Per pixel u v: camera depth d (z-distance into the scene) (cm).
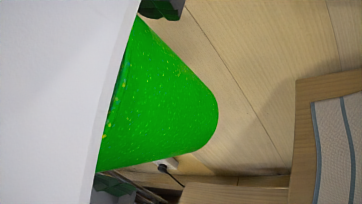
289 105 57.6
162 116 9.3
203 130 13.8
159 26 49.9
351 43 38.4
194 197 83.6
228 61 52.4
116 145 7.7
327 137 31.7
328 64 44.3
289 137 68.3
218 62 53.5
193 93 11.9
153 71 8.4
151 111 8.6
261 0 38.7
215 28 46.5
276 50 46.2
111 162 8.5
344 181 26.2
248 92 58.3
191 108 11.6
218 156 90.4
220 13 43.4
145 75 7.9
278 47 45.4
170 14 9.3
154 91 8.5
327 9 35.4
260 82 54.5
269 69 50.6
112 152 7.9
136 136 8.4
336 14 35.4
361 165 25.9
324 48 41.8
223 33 46.9
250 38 45.9
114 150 7.9
